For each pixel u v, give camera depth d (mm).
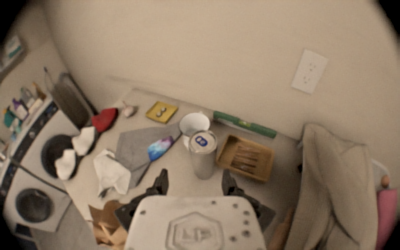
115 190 329
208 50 345
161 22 322
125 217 95
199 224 80
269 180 339
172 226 76
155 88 589
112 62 580
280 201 296
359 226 94
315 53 203
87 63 719
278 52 259
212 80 422
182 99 563
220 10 241
